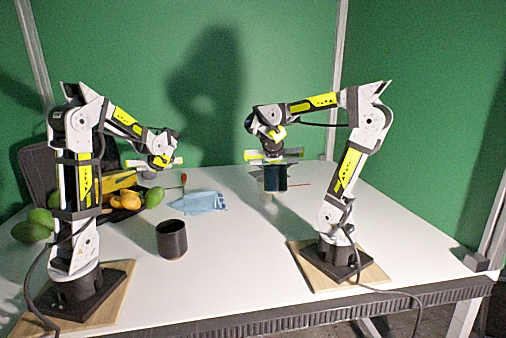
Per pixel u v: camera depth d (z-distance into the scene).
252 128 0.775
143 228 0.906
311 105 0.626
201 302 0.611
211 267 0.721
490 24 0.688
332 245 0.674
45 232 0.836
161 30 1.245
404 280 0.672
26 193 1.078
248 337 0.576
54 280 0.559
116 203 0.996
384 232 0.874
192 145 1.451
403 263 0.731
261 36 1.332
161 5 1.212
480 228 0.751
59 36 1.181
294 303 0.610
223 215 0.986
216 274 0.696
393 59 1.038
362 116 0.555
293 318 0.587
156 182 1.292
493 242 0.680
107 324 0.549
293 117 0.734
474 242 0.770
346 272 0.663
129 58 1.259
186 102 1.371
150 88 1.318
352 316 0.615
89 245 0.593
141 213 1.004
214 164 1.509
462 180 0.793
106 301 0.602
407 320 1.552
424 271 0.701
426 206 0.931
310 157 1.605
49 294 0.603
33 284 0.667
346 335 1.465
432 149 0.890
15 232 0.787
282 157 0.820
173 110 1.373
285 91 1.445
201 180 1.312
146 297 0.626
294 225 0.918
